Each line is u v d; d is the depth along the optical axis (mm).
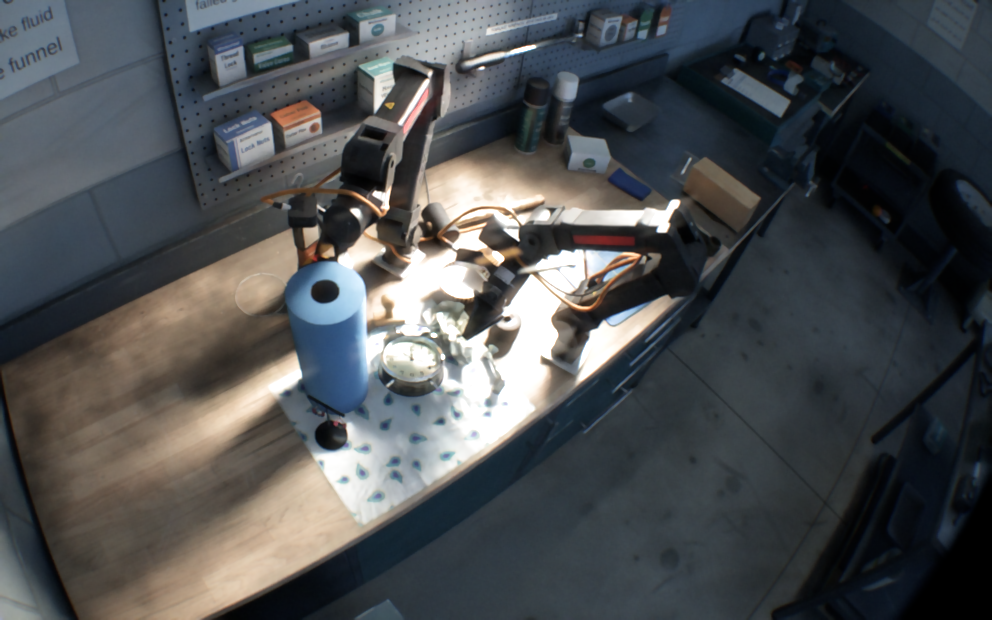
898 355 2115
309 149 1145
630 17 1505
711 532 1576
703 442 1846
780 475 1716
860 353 2135
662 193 1448
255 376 988
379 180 826
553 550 1564
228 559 735
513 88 1442
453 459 902
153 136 915
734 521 1598
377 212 822
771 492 1667
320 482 855
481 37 1249
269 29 910
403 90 909
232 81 860
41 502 729
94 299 1003
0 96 662
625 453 1823
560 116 1484
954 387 1927
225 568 723
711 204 1394
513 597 1446
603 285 893
